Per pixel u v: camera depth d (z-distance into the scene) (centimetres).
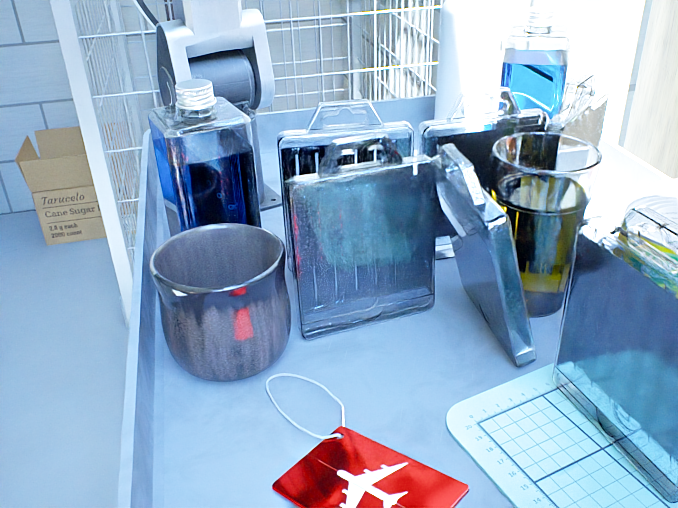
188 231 45.5
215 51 58.0
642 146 92.7
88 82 111.0
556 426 39.6
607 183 66.8
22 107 230.1
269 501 36.0
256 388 43.8
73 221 222.5
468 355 45.9
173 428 40.9
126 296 132.2
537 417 40.3
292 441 39.7
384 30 172.8
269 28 235.2
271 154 78.3
